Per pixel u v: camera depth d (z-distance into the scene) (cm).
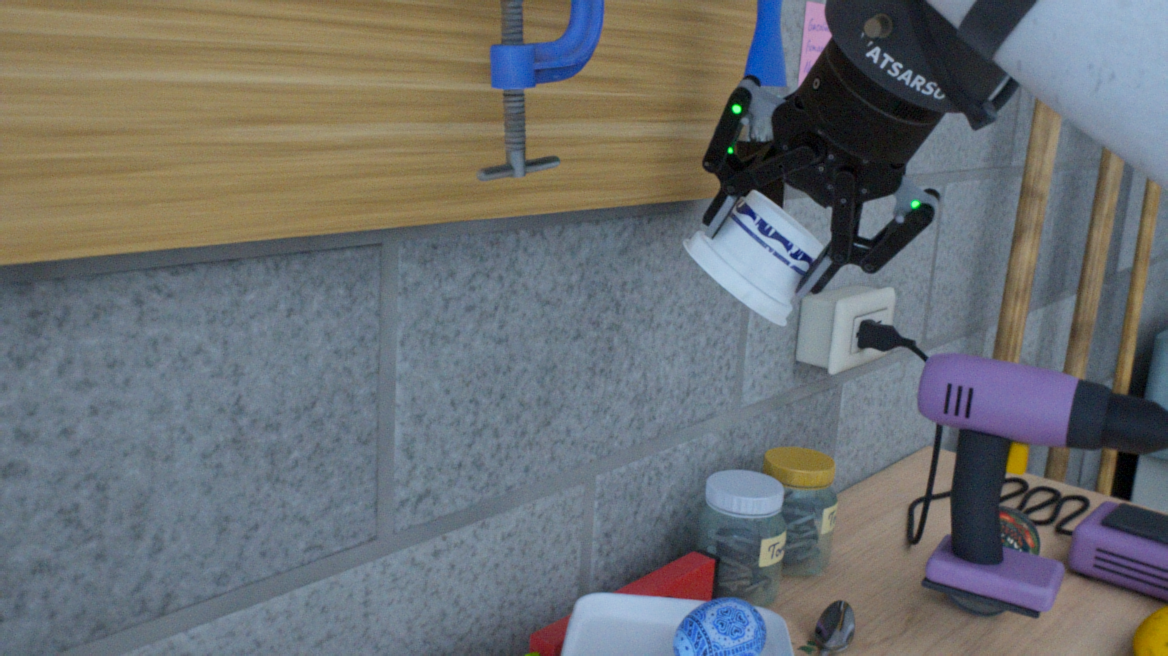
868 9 52.7
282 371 59.7
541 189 68.2
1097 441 77.3
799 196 99.2
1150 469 200.6
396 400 66.7
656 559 92.7
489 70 62.8
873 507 113.3
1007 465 82.3
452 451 71.1
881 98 55.5
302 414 61.3
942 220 125.2
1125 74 34.4
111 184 47.2
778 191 77.7
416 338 66.7
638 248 82.0
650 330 85.3
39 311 48.9
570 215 75.6
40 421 49.9
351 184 57.0
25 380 49.0
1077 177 160.5
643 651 69.2
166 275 53.3
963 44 51.2
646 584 82.3
